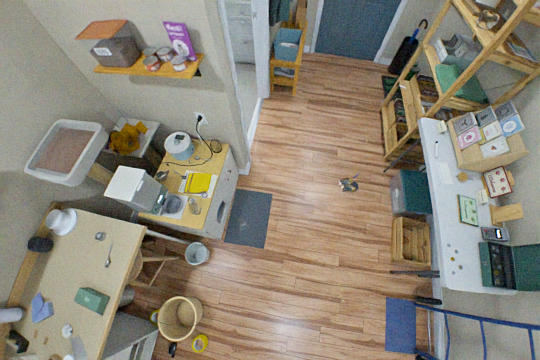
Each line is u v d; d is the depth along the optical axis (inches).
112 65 32.84
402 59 97.43
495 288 36.10
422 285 62.61
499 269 35.83
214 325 58.43
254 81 103.09
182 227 53.82
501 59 36.73
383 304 60.57
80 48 36.07
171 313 56.19
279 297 61.85
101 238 39.47
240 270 65.23
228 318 59.29
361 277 64.12
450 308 53.64
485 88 52.84
